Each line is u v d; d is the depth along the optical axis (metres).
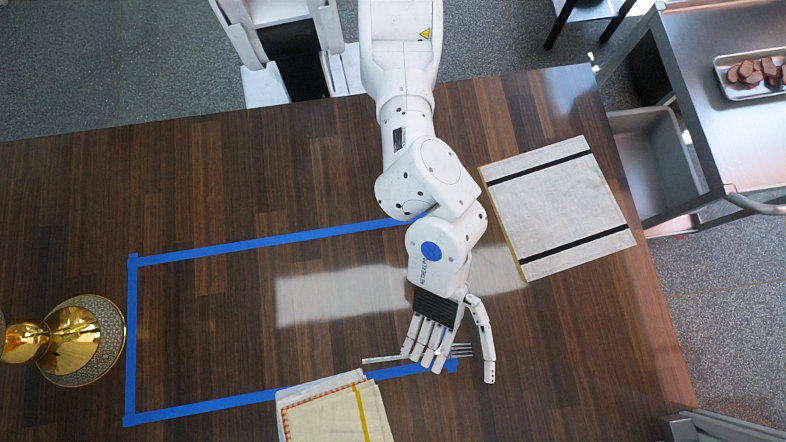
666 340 0.710
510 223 0.763
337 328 0.716
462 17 1.865
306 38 0.808
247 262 0.747
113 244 0.756
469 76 1.785
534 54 1.814
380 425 0.663
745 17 1.015
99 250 0.753
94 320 0.683
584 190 0.780
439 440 0.670
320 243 0.756
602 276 0.739
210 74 1.789
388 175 0.503
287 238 0.758
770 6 1.023
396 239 0.758
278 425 0.670
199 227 0.764
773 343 1.494
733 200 0.854
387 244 0.755
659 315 0.721
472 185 0.501
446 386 0.691
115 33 1.844
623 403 0.684
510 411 0.681
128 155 0.802
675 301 1.533
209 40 1.834
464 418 0.678
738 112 0.946
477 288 0.734
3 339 0.493
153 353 0.706
